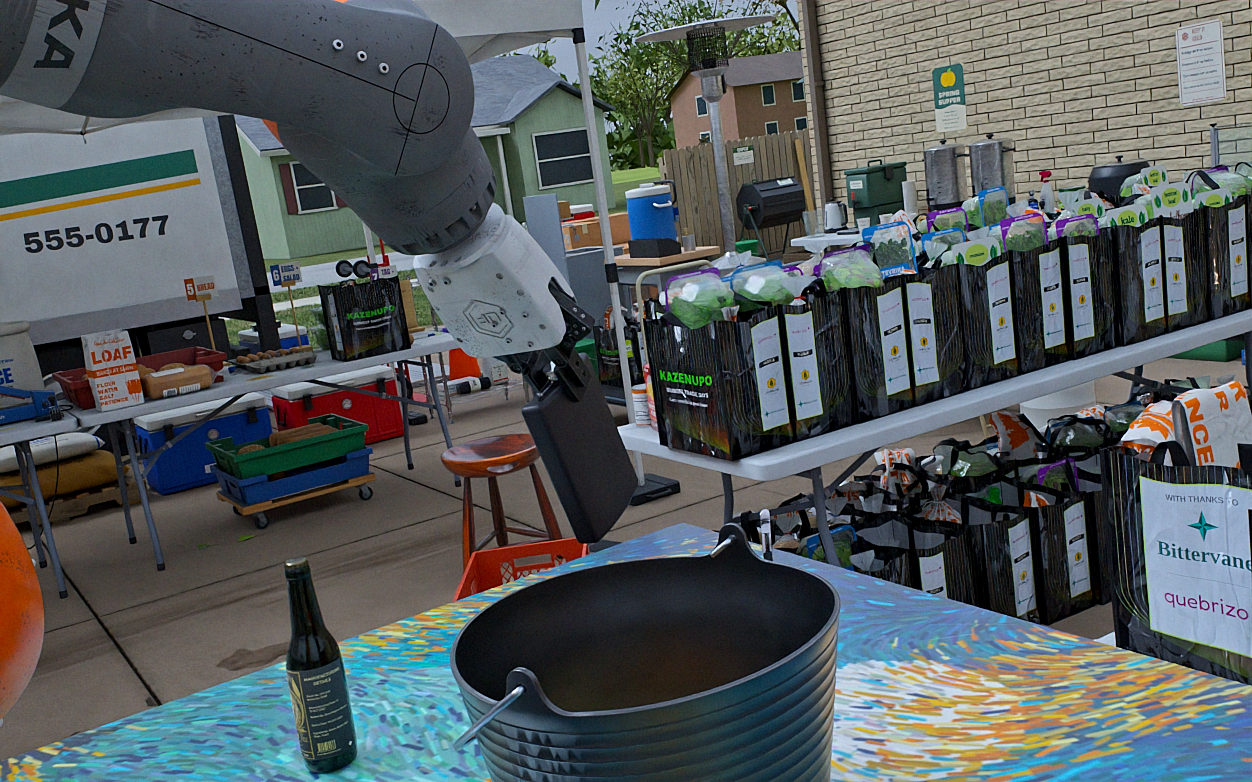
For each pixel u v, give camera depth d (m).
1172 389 4.352
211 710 1.602
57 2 0.688
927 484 4.089
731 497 3.676
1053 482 3.949
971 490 3.949
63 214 8.134
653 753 0.908
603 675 1.209
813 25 9.637
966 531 3.521
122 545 6.168
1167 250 3.830
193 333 8.600
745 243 14.043
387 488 6.528
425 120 0.803
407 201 0.869
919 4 8.769
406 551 5.354
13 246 8.005
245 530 6.104
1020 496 3.934
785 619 1.151
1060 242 3.618
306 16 0.750
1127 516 1.962
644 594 1.218
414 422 8.118
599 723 0.901
